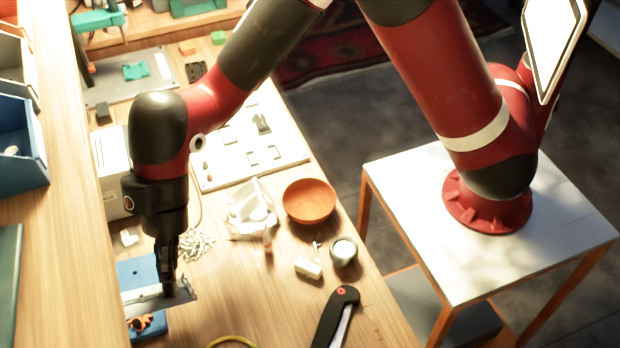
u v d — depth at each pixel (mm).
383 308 970
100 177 982
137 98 731
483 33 3083
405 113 2634
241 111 1297
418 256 1086
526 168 763
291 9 723
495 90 674
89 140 571
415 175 1214
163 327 922
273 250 1051
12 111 546
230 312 963
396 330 942
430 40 595
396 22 580
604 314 1926
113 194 1028
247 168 1173
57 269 456
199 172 1164
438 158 1250
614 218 2214
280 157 1192
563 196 1176
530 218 1136
